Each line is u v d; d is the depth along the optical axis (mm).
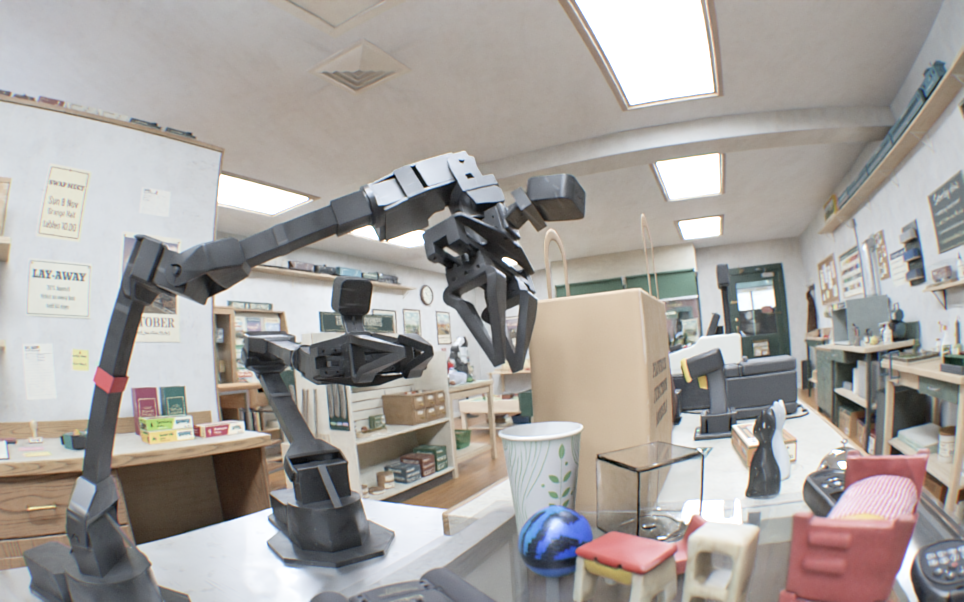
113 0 1063
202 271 358
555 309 538
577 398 520
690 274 7121
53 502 715
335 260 6309
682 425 1037
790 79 2119
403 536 722
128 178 1394
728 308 1235
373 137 3043
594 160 3295
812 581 146
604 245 7170
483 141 3279
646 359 489
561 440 403
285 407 789
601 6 1737
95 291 1266
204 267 359
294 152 3084
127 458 967
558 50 2137
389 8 1692
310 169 3438
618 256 7742
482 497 670
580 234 6371
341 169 3531
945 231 1640
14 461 629
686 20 1761
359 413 3694
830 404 3821
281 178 3518
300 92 2308
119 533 362
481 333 398
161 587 412
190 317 1665
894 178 2354
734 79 2261
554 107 2791
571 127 3091
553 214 434
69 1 903
